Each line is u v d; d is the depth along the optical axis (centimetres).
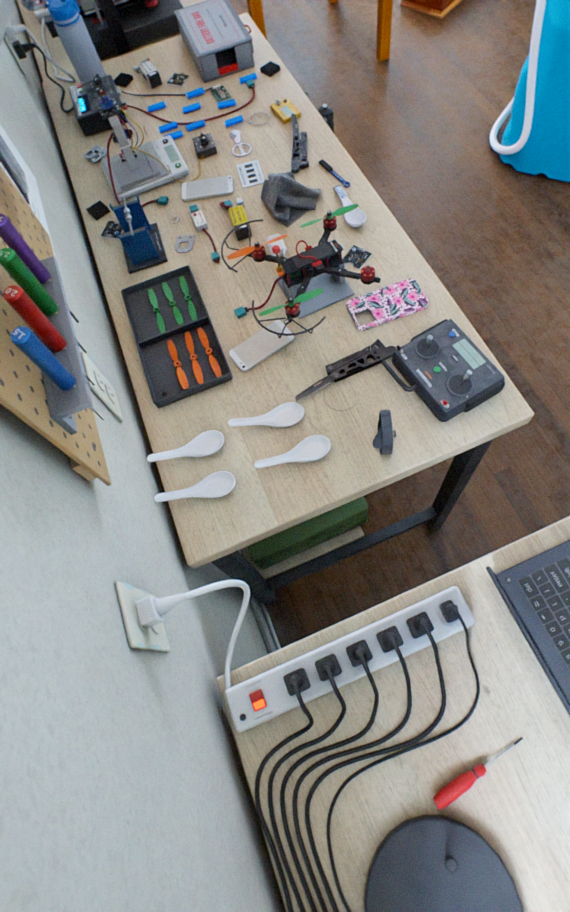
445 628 68.8
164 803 44.0
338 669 66.1
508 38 258.2
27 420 43.6
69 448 50.0
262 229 113.4
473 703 67.3
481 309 189.9
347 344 98.2
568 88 183.4
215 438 92.0
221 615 99.4
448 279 197.3
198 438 91.5
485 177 218.6
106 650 45.1
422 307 99.1
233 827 58.0
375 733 66.9
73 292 87.7
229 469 89.6
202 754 57.8
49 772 31.0
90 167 128.8
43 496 45.4
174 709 55.1
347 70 260.6
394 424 90.1
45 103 148.1
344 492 85.7
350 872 61.1
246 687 68.1
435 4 270.2
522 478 161.1
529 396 172.9
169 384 97.9
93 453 56.6
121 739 41.2
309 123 127.5
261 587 128.6
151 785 43.0
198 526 85.7
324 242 101.5
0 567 34.7
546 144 202.9
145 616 53.4
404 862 59.5
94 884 31.0
